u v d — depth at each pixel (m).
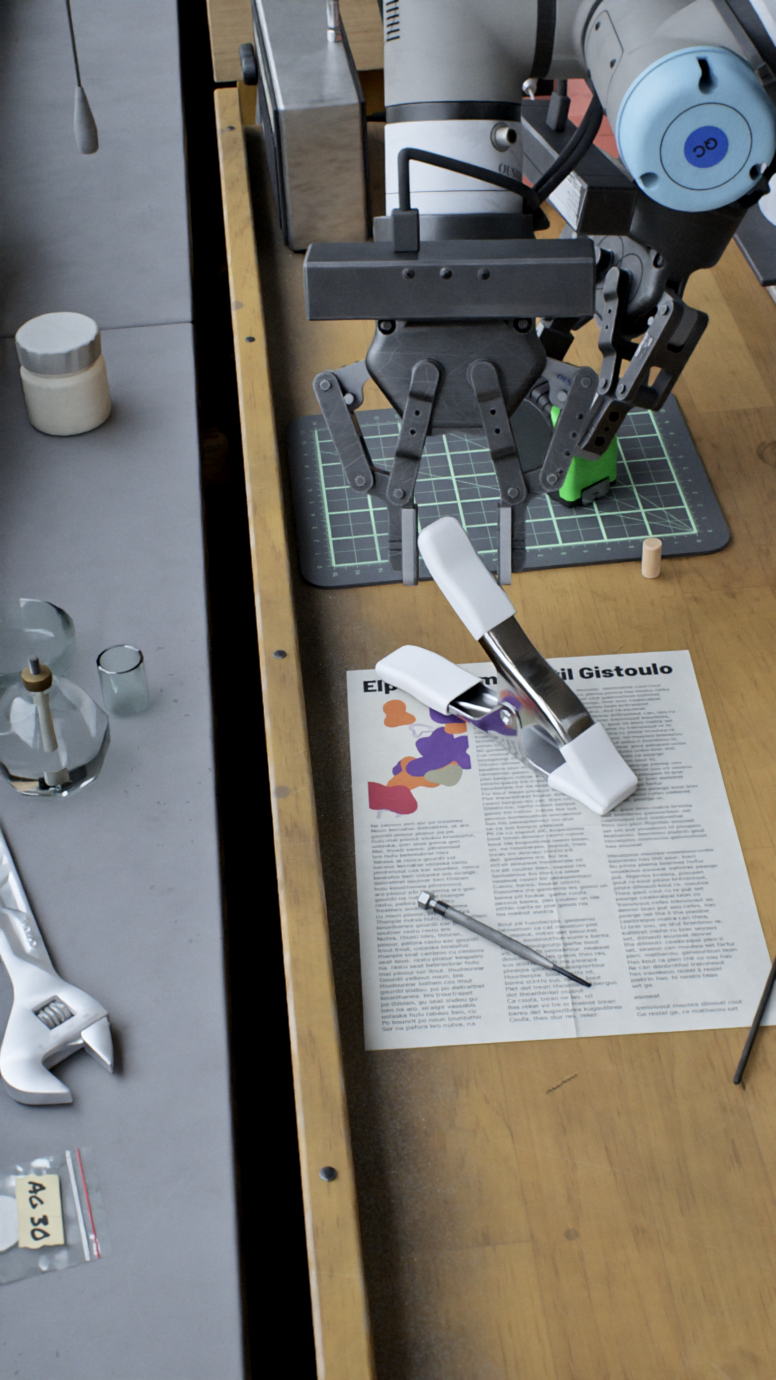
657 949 0.874
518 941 0.882
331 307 0.852
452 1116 0.810
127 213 1.633
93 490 1.319
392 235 0.848
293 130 1.332
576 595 1.076
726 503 1.137
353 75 1.363
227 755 2.353
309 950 0.840
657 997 0.853
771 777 0.958
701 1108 0.807
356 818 0.947
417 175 0.894
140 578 1.240
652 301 1.061
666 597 1.071
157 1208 0.876
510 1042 0.838
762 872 0.909
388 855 0.927
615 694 1.010
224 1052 0.944
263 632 1.011
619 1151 0.793
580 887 0.906
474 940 0.883
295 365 1.277
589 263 0.836
